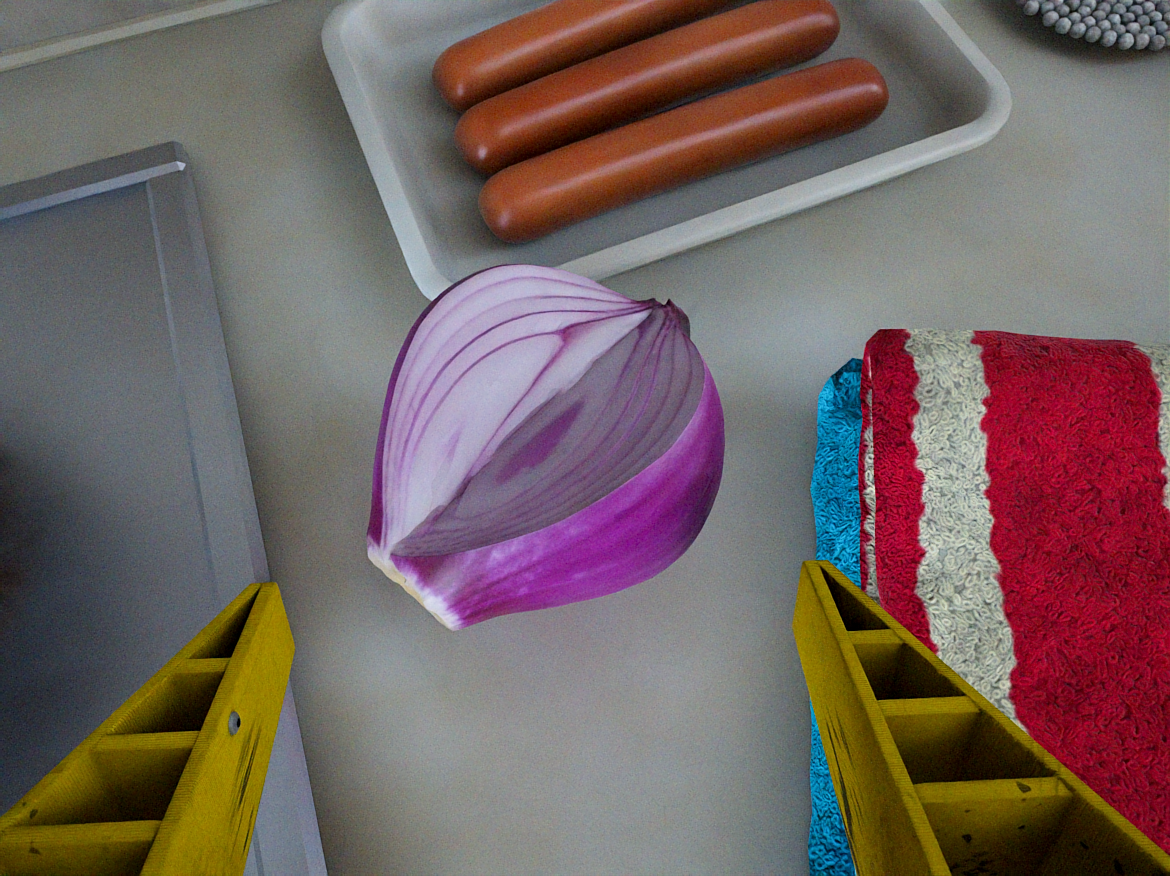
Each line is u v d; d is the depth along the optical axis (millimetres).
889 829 113
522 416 188
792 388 237
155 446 230
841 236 258
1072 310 245
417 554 170
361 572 218
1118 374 193
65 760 116
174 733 120
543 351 189
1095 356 195
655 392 181
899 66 278
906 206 262
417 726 201
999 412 190
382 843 191
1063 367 194
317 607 214
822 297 249
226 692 126
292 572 218
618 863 188
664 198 261
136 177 267
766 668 205
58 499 224
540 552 165
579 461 172
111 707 201
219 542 214
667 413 173
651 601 212
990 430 190
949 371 192
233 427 229
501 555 165
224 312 253
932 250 255
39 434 233
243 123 285
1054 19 281
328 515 225
